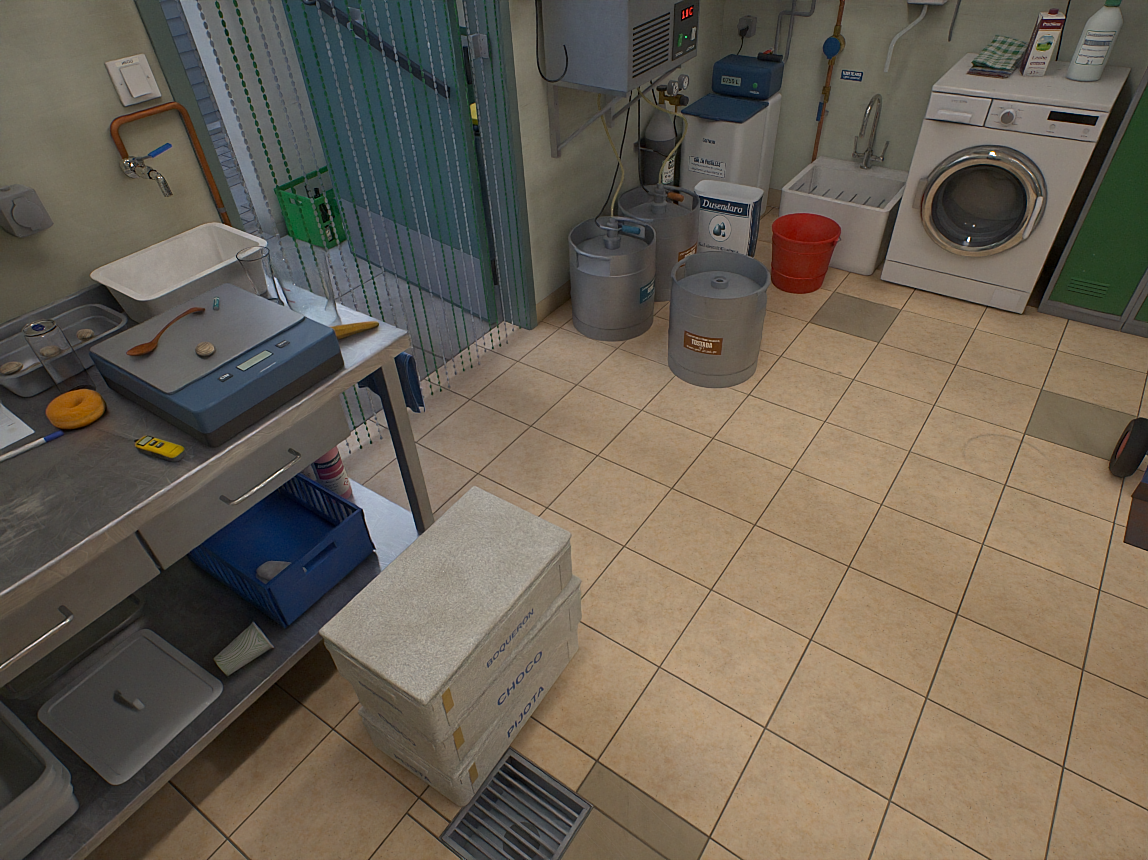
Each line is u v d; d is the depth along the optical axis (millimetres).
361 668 1481
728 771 1749
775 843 1630
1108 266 2929
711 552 2246
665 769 1757
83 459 1356
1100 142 3098
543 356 3065
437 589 1585
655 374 2943
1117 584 2115
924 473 2471
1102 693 1871
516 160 2735
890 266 3345
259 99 3624
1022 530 2273
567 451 2615
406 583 1600
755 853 1616
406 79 2776
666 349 3072
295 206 3788
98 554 1232
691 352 2791
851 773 1738
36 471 1336
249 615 1867
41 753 1445
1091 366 2879
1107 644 1974
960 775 1729
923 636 2005
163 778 1580
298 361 1445
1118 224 2834
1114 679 1899
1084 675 1909
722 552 2245
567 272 3307
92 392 1444
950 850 1612
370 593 1584
